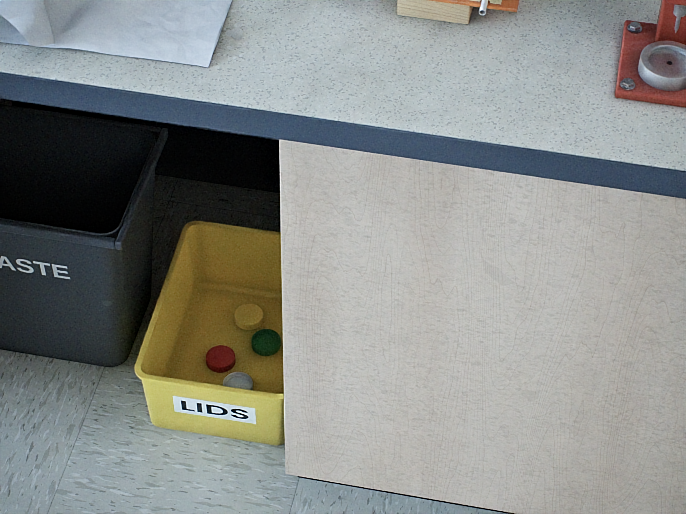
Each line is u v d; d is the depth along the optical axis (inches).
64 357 90.47
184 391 84.62
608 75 64.35
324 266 69.60
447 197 65.31
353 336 72.47
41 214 92.23
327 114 62.55
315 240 68.57
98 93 63.65
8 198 91.92
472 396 73.79
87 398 89.08
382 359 73.19
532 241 66.12
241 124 63.33
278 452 86.78
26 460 86.19
